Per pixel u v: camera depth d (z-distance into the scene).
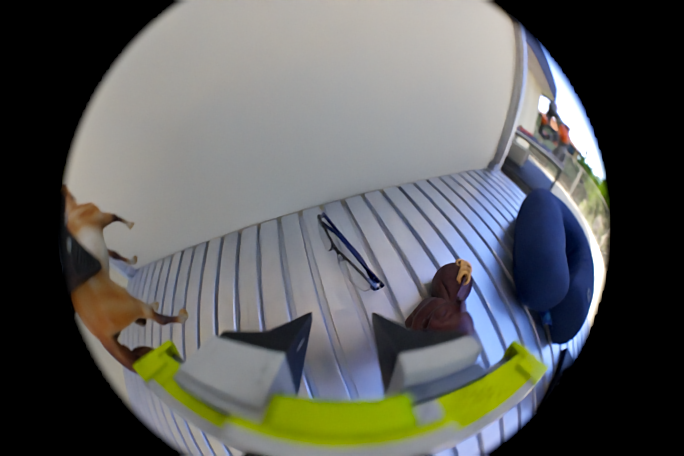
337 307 0.180
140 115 0.070
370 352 0.141
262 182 0.227
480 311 0.141
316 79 0.142
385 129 0.217
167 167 0.144
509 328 0.109
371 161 0.257
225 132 0.154
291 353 0.057
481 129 0.247
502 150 0.294
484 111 0.208
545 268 0.084
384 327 0.079
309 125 0.186
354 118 0.194
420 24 0.081
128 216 0.144
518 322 0.107
